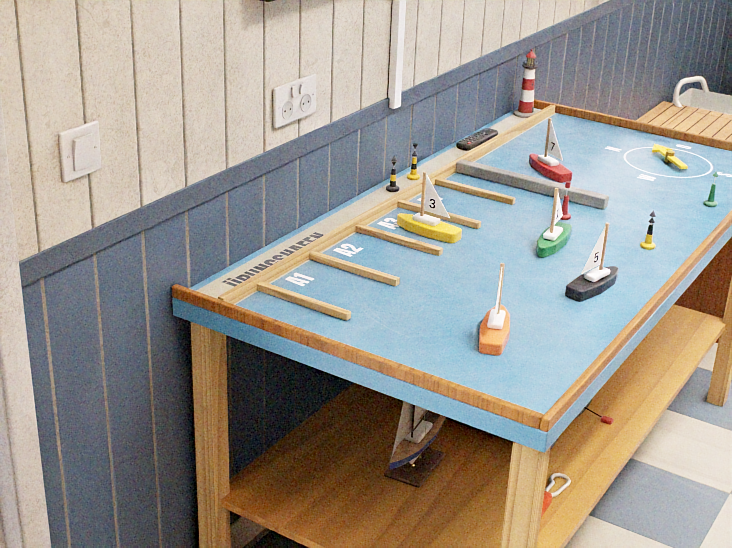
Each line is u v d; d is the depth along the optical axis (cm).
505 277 230.5
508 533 195.5
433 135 295.0
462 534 231.6
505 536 196.2
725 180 287.0
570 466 254.7
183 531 243.2
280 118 230.7
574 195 268.2
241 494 240.9
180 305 216.5
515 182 275.8
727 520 281.7
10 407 186.2
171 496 235.7
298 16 228.4
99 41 182.6
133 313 208.9
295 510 236.7
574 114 329.9
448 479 248.6
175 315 218.4
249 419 254.2
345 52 247.2
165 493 233.5
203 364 223.5
